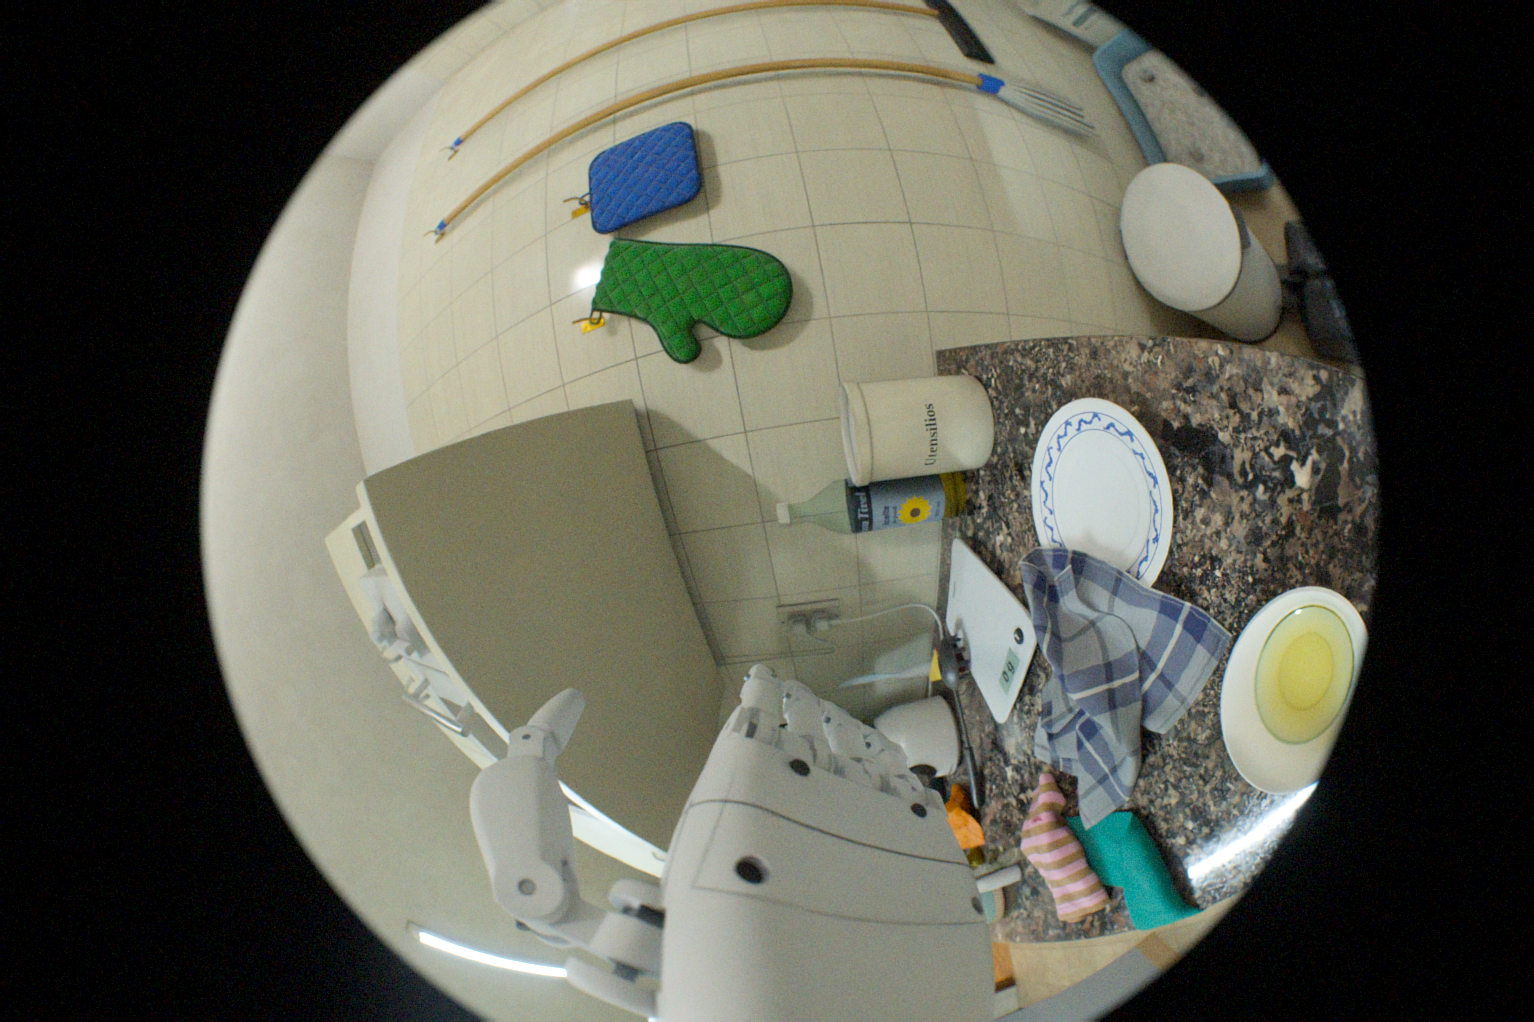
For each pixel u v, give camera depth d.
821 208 0.362
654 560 0.469
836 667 0.684
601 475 0.359
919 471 0.360
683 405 0.482
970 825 0.342
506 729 0.156
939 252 0.380
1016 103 0.192
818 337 0.443
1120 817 0.094
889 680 0.704
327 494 0.338
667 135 0.273
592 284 0.401
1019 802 0.248
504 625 0.187
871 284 0.409
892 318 0.428
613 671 0.315
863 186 0.342
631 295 0.380
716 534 0.564
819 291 0.416
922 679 0.706
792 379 0.467
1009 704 0.290
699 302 0.388
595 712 0.265
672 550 0.538
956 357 0.373
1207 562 0.082
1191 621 0.090
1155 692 0.107
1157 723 0.096
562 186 0.313
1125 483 0.147
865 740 0.126
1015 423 0.279
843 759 0.085
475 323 0.401
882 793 0.071
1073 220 0.312
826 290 0.415
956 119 0.258
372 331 0.343
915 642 0.657
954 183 0.324
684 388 0.472
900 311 0.423
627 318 0.427
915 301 0.415
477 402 0.465
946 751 0.452
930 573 0.589
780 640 0.654
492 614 0.178
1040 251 0.355
